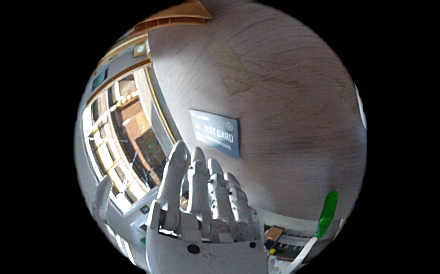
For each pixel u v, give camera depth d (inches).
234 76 3.32
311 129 2.43
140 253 21.90
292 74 2.01
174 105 7.46
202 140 7.07
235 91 3.67
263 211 80.29
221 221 2.23
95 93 6.07
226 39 2.44
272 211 6.03
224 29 2.11
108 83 8.66
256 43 2.02
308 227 46.15
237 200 3.41
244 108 3.84
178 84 5.74
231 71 3.26
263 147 4.17
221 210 2.64
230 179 4.33
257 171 5.12
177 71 5.12
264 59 2.27
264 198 5.89
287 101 2.61
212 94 4.49
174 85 6.09
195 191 2.65
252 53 2.36
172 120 57.03
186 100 6.06
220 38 2.51
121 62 25.48
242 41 2.21
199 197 2.51
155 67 6.65
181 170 2.80
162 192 1.98
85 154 16.05
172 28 2.88
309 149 2.75
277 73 2.31
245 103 3.69
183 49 3.80
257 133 4.03
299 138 2.89
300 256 3.57
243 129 4.41
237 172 6.37
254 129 4.04
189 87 5.23
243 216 2.85
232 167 6.45
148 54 14.01
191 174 3.25
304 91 2.04
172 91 6.65
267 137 3.80
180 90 5.93
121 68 27.94
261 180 5.25
